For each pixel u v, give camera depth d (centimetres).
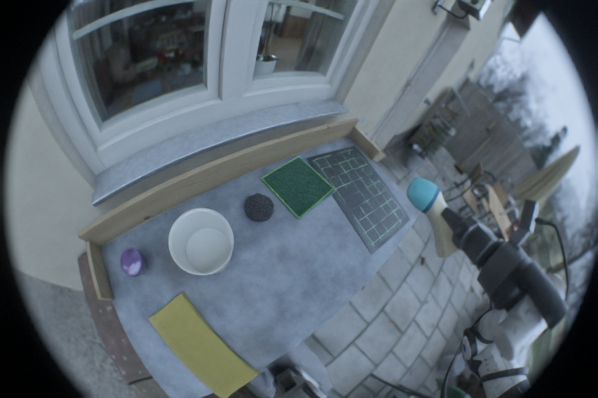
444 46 112.0
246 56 43.4
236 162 54.2
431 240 186.4
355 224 64.0
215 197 55.0
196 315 34.7
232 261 46.6
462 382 74.9
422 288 148.7
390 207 73.4
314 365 81.9
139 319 27.9
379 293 136.9
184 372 24.5
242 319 38.8
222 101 52.3
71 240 27.6
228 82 47.6
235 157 52.0
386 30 51.8
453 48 105.3
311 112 74.8
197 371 25.7
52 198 16.1
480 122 253.5
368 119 121.4
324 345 104.0
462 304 147.0
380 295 136.1
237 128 58.2
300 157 73.0
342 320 118.0
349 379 89.0
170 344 27.4
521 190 115.4
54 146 12.4
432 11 46.3
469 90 242.7
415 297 141.5
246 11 30.1
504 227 142.9
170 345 27.3
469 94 246.9
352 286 51.7
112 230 33.4
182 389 20.7
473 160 302.0
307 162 73.1
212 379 25.7
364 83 79.9
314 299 46.9
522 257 10.6
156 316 30.1
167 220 46.0
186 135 50.9
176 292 36.7
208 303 38.4
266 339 37.4
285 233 55.6
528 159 174.3
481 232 18.2
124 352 24.3
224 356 30.8
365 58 63.6
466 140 300.2
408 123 213.1
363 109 103.8
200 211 41.5
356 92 83.2
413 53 76.3
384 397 78.5
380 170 84.7
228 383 26.3
